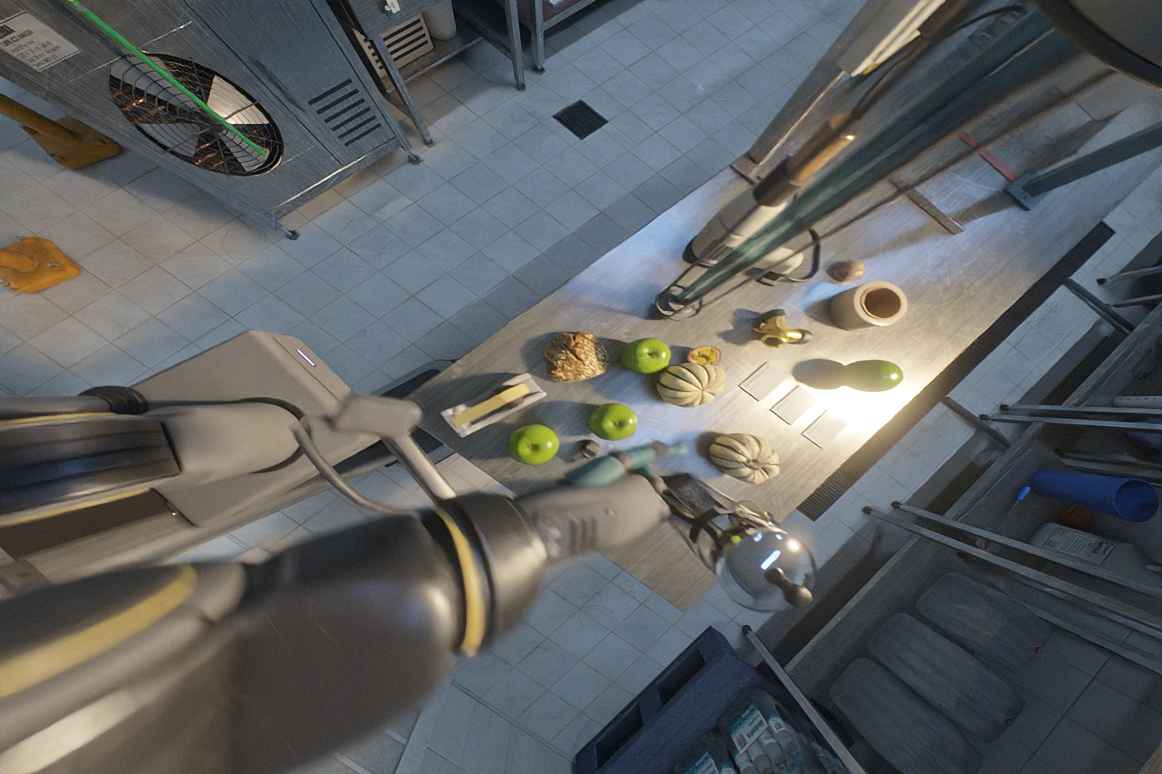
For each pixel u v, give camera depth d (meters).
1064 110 0.608
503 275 1.267
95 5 0.569
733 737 1.047
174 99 0.731
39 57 0.576
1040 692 1.021
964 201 0.569
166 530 0.368
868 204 0.546
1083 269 1.594
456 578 0.084
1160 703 0.886
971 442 1.461
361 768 0.798
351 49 0.841
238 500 0.395
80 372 1.085
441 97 1.282
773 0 1.486
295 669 0.060
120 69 0.653
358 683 0.064
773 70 1.463
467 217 1.264
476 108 1.296
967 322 0.554
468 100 1.294
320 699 0.061
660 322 0.491
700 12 1.439
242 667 0.058
